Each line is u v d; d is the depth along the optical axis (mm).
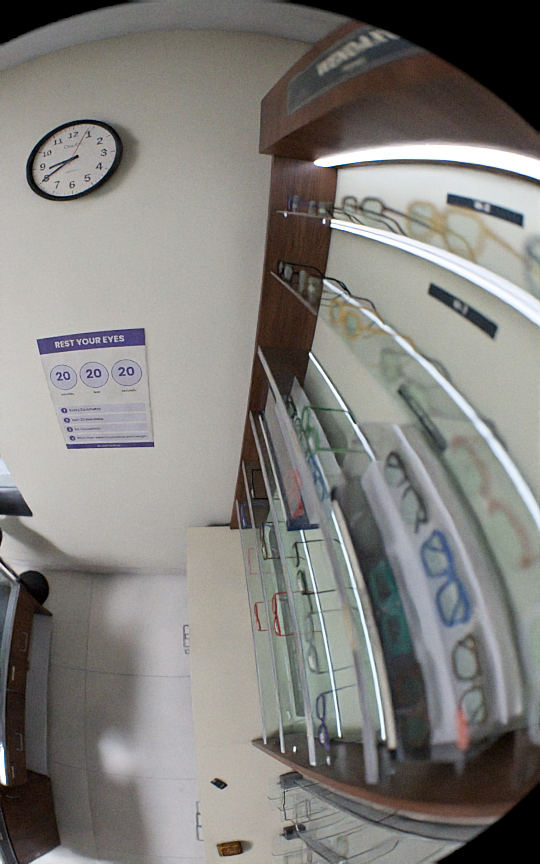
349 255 608
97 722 1403
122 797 983
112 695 1568
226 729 923
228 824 548
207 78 343
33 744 1108
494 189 138
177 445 1373
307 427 612
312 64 122
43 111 344
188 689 1650
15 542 1932
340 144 308
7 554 2072
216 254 822
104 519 1738
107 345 1017
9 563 2166
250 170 616
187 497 1629
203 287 901
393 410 541
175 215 721
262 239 787
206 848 428
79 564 2151
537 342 184
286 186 573
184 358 1083
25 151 451
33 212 631
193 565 1492
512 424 251
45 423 1232
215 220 740
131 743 1323
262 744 760
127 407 1211
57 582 2130
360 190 465
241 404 1239
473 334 300
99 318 944
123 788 1044
